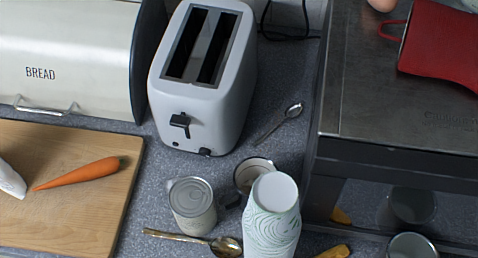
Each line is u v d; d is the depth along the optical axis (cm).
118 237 84.8
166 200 88.3
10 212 85.3
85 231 83.3
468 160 57.7
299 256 82.5
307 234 84.5
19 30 89.8
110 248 81.7
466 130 59.6
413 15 66.8
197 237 84.6
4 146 92.3
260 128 95.9
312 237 84.2
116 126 96.8
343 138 59.7
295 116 96.5
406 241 76.7
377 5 67.7
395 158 58.0
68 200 86.3
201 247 83.6
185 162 92.3
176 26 85.3
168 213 87.0
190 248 83.6
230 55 81.6
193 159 92.6
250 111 98.1
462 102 61.8
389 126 60.1
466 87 63.0
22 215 85.0
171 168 91.7
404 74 64.2
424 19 65.8
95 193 86.9
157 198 88.5
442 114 60.9
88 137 93.0
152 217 86.7
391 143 58.9
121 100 91.5
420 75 62.6
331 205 71.1
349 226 78.2
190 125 82.6
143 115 97.2
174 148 92.4
